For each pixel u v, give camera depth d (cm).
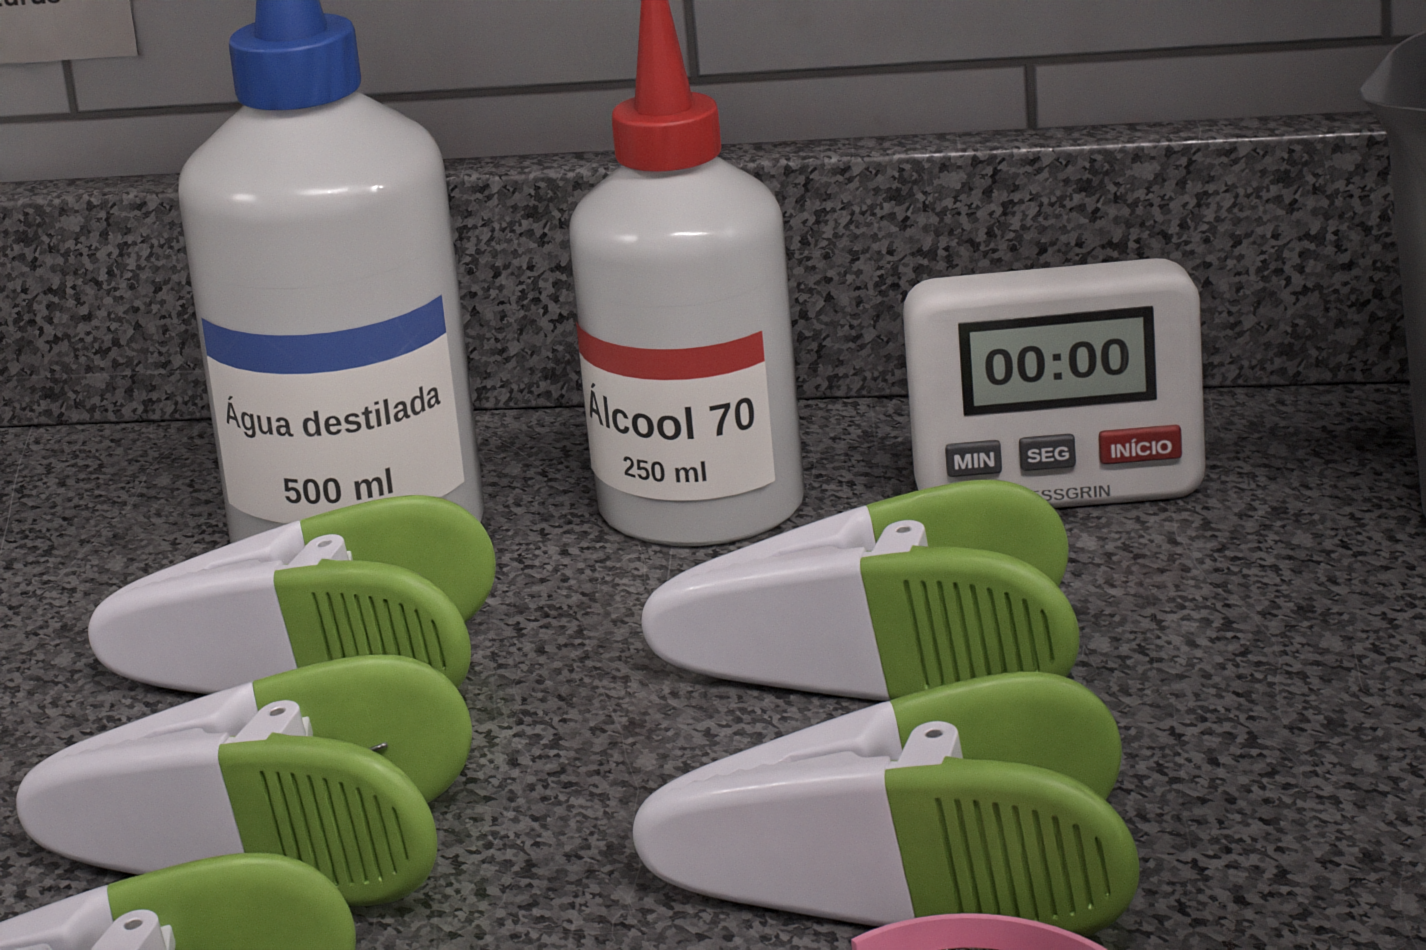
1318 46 83.9
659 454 78.9
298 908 59.8
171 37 90.0
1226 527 77.6
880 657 70.2
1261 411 84.0
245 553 74.3
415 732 67.3
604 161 87.4
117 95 91.0
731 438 78.6
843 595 70.0
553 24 87.7
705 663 72.2
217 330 78.8
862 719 62.8
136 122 91.2
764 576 70.7
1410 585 73.7
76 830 67.2
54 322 91.7
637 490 79.7
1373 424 82.5
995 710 62.9
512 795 68.9
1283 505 78.4
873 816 60.9
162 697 75.4
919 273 86.1
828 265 86.5
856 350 87.3
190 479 88.0
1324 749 67.0
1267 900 61.8
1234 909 61.6
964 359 78.0
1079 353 77.8
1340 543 76.1
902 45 86.0
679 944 62.5
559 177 87.0
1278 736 67.7
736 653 71.7
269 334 77.8
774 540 72.0
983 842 60.2
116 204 89.9
